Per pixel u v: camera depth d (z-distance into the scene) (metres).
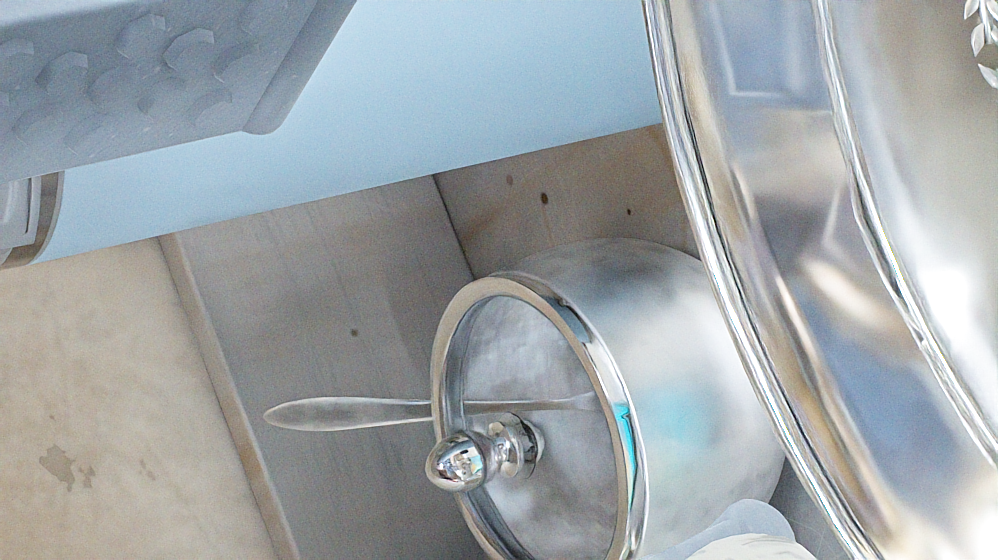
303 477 0.707
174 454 0.711
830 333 0.311
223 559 0.706
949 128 0.285
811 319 0.312
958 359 0.298
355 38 0.523
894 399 0.307
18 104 0.132
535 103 0.560
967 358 0.296
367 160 0.543
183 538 0.703
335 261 0.737
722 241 0.313
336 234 0.740
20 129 0.134
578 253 0.632
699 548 0.125
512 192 0.730
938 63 0.284
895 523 0.303
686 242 0.666
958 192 0.287
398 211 0.753
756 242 0.314
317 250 0.736
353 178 0.548
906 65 0.290
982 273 0.287
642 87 0.579
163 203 0.516
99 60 0.133
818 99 0.312
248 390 0.709
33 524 0.684
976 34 0.210
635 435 0.601
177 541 0.702
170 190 0.514
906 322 0.309
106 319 0.717
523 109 0.560
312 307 0.728
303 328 0.724
